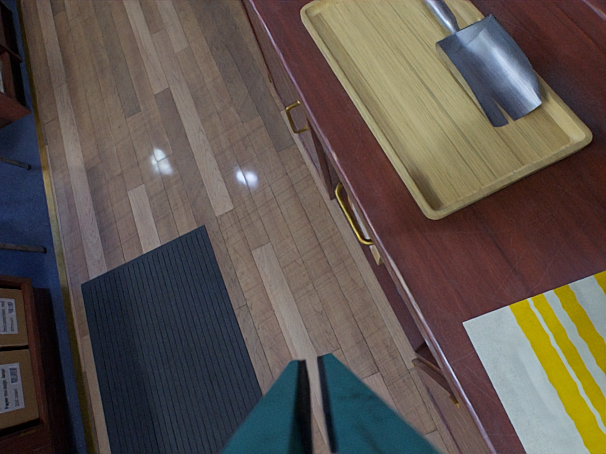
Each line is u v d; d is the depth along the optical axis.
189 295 1.293
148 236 1.410
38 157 1.659
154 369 1.237
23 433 1.039
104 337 1.309
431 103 0.344
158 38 1.743
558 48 0.341
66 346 1.335
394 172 0.335
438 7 0.342
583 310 0.270
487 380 0.269
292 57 0.401
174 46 1.704
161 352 1.251
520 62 0.315
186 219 1.400
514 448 0.254
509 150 0.315
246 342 1.206
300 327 1.186
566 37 0.342
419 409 1.046
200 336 1.241
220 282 1.287
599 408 0.250
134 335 1.291
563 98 0.325
